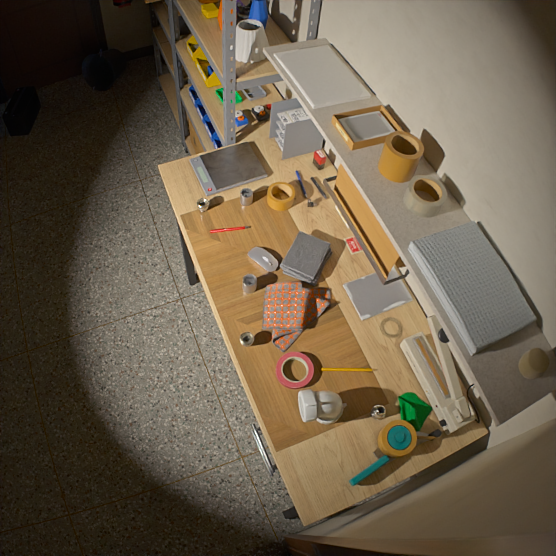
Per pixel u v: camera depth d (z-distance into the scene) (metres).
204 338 2.454
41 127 3.155
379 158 1.288
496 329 1.020
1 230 2.701
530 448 0.808
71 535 1.908
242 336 1.465
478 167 1.106
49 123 3.177
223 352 2.424
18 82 3.228
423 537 0.537
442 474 1.421
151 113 3.249
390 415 1.406
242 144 1.880
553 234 0.935
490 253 1.121
